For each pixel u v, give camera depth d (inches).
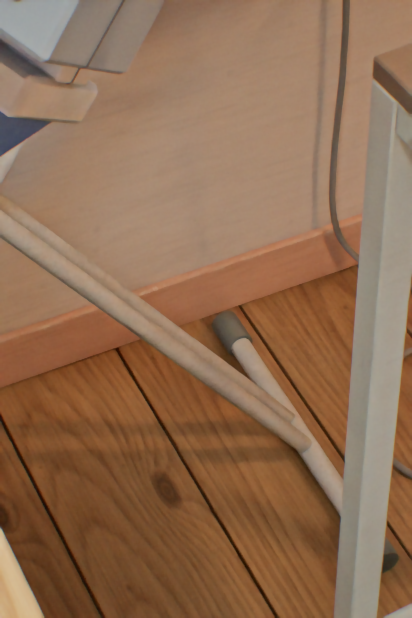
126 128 68.03
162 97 67.76
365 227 42.62
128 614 66.33
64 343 74.16
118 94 66.68
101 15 16.98
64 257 57.64
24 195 68.06
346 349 75.66
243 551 68.27
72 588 67.21
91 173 68.83
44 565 67.98
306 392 73.98
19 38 16.77
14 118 17.55
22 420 73.14
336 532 68.84
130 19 17.44
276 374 74.69
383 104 39.46
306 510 69.62
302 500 69.97
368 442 47.53
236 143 71.21
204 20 66.07
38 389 74.32
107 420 73.06
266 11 67.12
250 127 70.94
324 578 67.33
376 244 42.42
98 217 70.62
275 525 69.13
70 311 73.61
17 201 68.11
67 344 74.29
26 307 72.30
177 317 76.21
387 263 42.68
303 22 68.34
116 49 17.57
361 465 48.39
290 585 67.13
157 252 73.50
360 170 75.60
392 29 70.71
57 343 73.97
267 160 72.66
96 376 74.79
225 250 75.27
